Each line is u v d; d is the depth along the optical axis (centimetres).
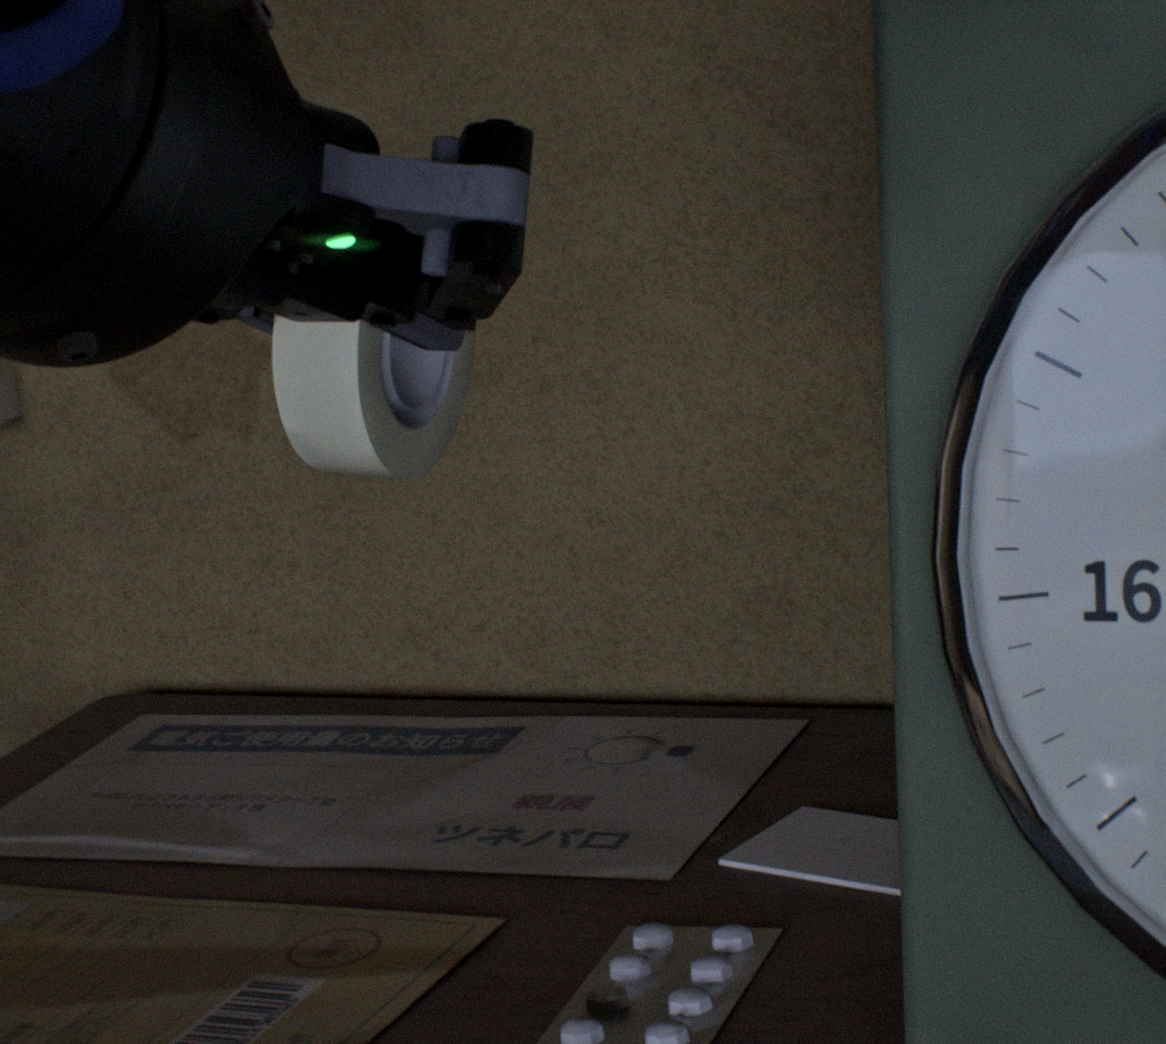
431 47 89.5
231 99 44.9
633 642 92.6
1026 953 59.0
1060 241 56.6
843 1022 67.1
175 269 45.3
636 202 88.1
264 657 98.7
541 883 77.7
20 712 103.8
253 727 93.6
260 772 89.1
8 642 103.1
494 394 92.1
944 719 59.4
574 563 92.6
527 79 88.5
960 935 59.6
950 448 58.0
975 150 58.2
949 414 58.0
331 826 83.9
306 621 97.6
